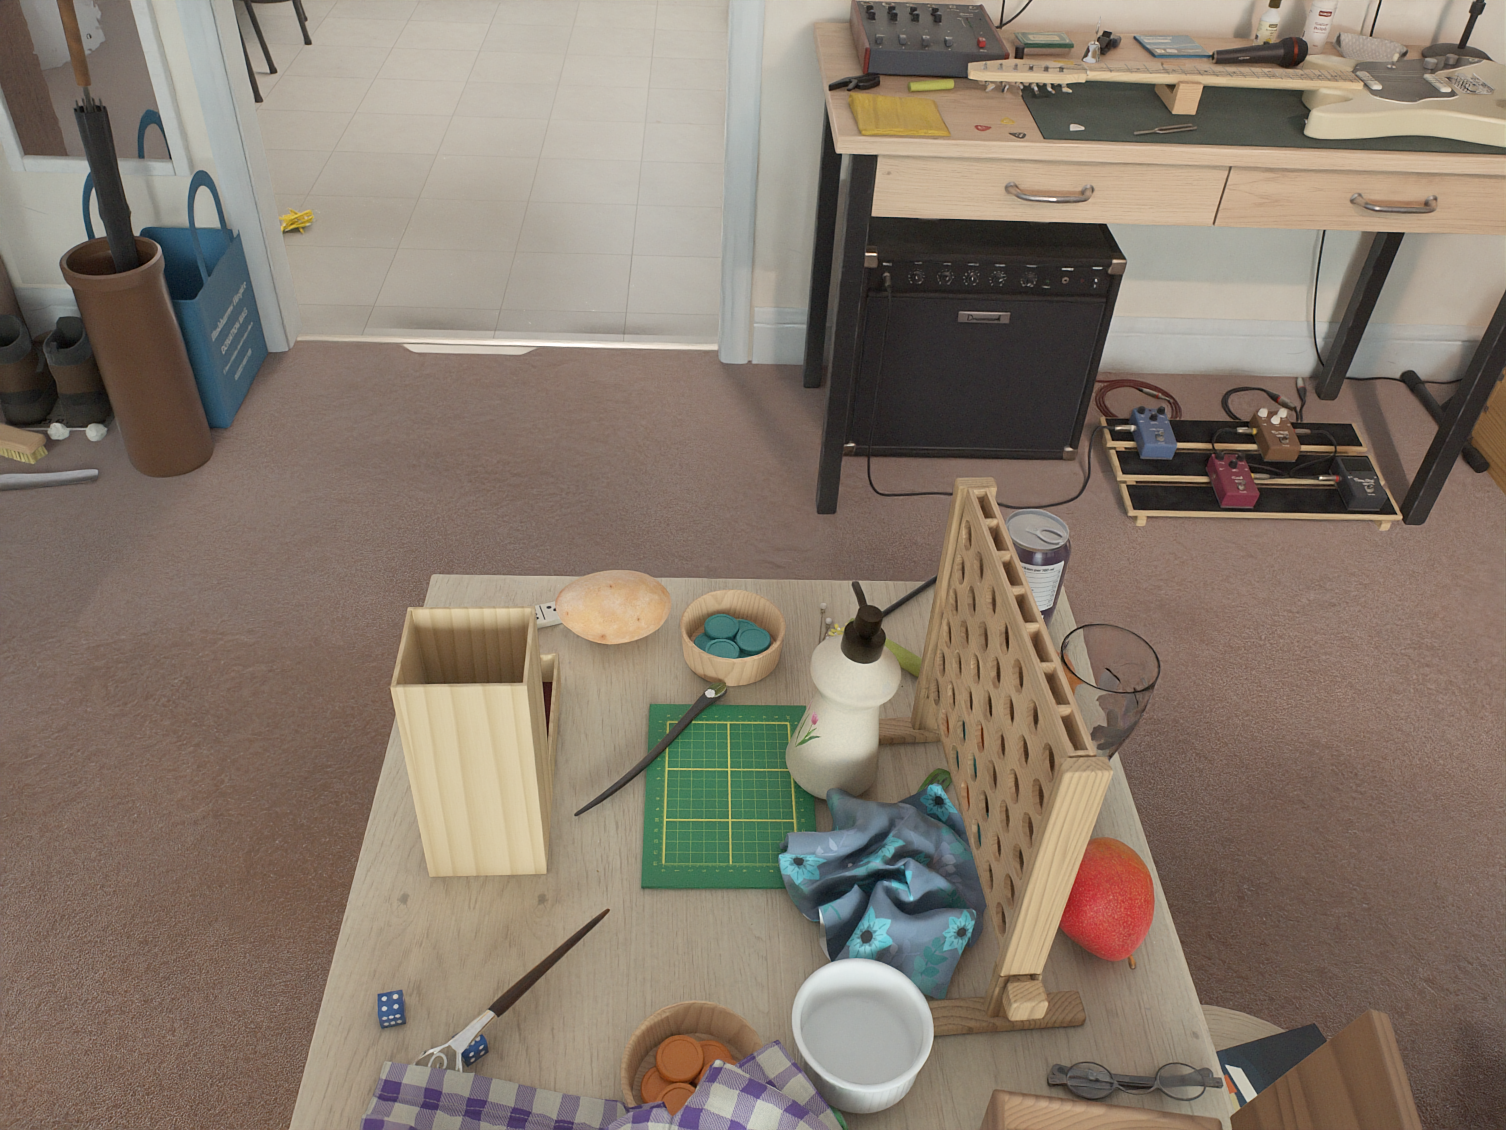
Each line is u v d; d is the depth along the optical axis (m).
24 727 1.962
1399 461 2.699
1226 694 2.136
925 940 0.846
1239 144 1.979
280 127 3.813
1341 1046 0.658
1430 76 2.112
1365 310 2.723
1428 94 2.062
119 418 2.387
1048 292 2.377
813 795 0.978
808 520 2.449
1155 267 2.773
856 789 0.962
